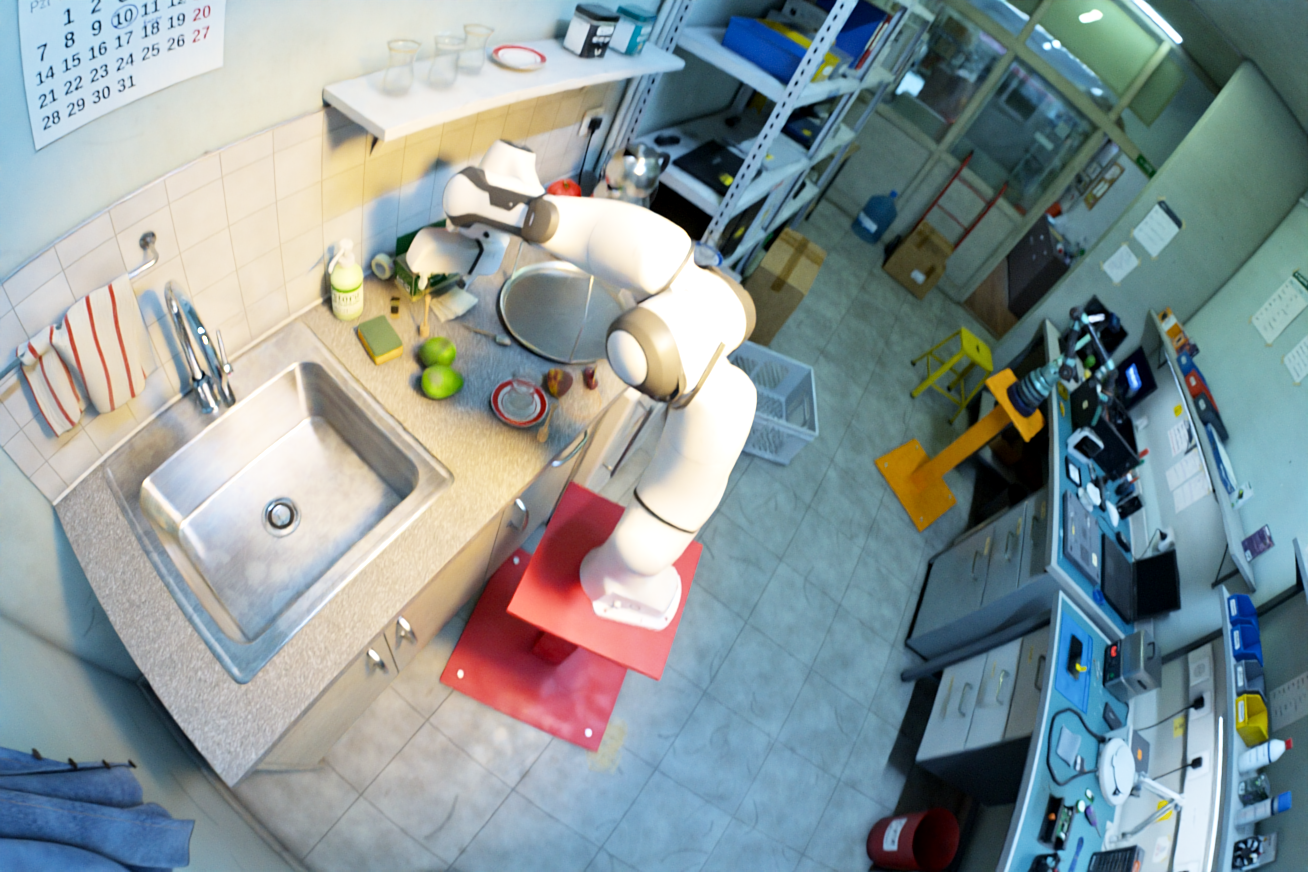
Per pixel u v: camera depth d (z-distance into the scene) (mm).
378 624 767
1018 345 3122
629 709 1686
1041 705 1237
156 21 349
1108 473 2133
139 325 588
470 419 1039
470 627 1636
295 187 784
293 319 992
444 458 973
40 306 410
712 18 1571
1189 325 2297
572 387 1175
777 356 2571
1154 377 2457
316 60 640
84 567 551
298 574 889
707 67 1836
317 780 1173
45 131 291
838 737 1868
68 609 665
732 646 1950
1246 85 1383
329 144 787
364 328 1016
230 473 907
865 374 3205
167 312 671
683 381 671
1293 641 833
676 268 677
